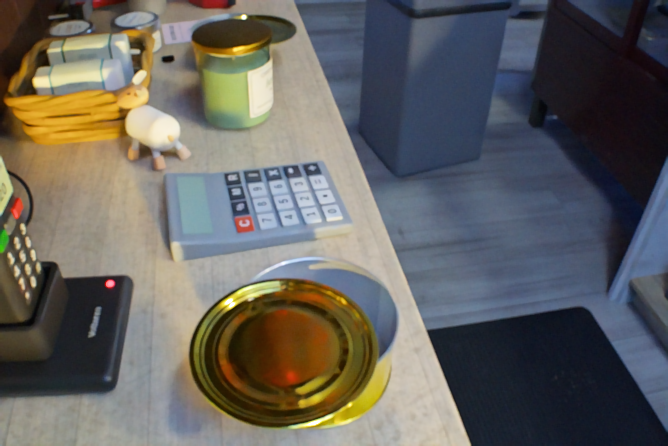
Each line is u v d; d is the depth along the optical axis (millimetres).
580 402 1388
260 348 335
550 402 1389
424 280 1717
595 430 1325
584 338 1547
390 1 1818
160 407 359
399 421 357
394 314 367
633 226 1933
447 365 1474
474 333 1559
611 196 2065
